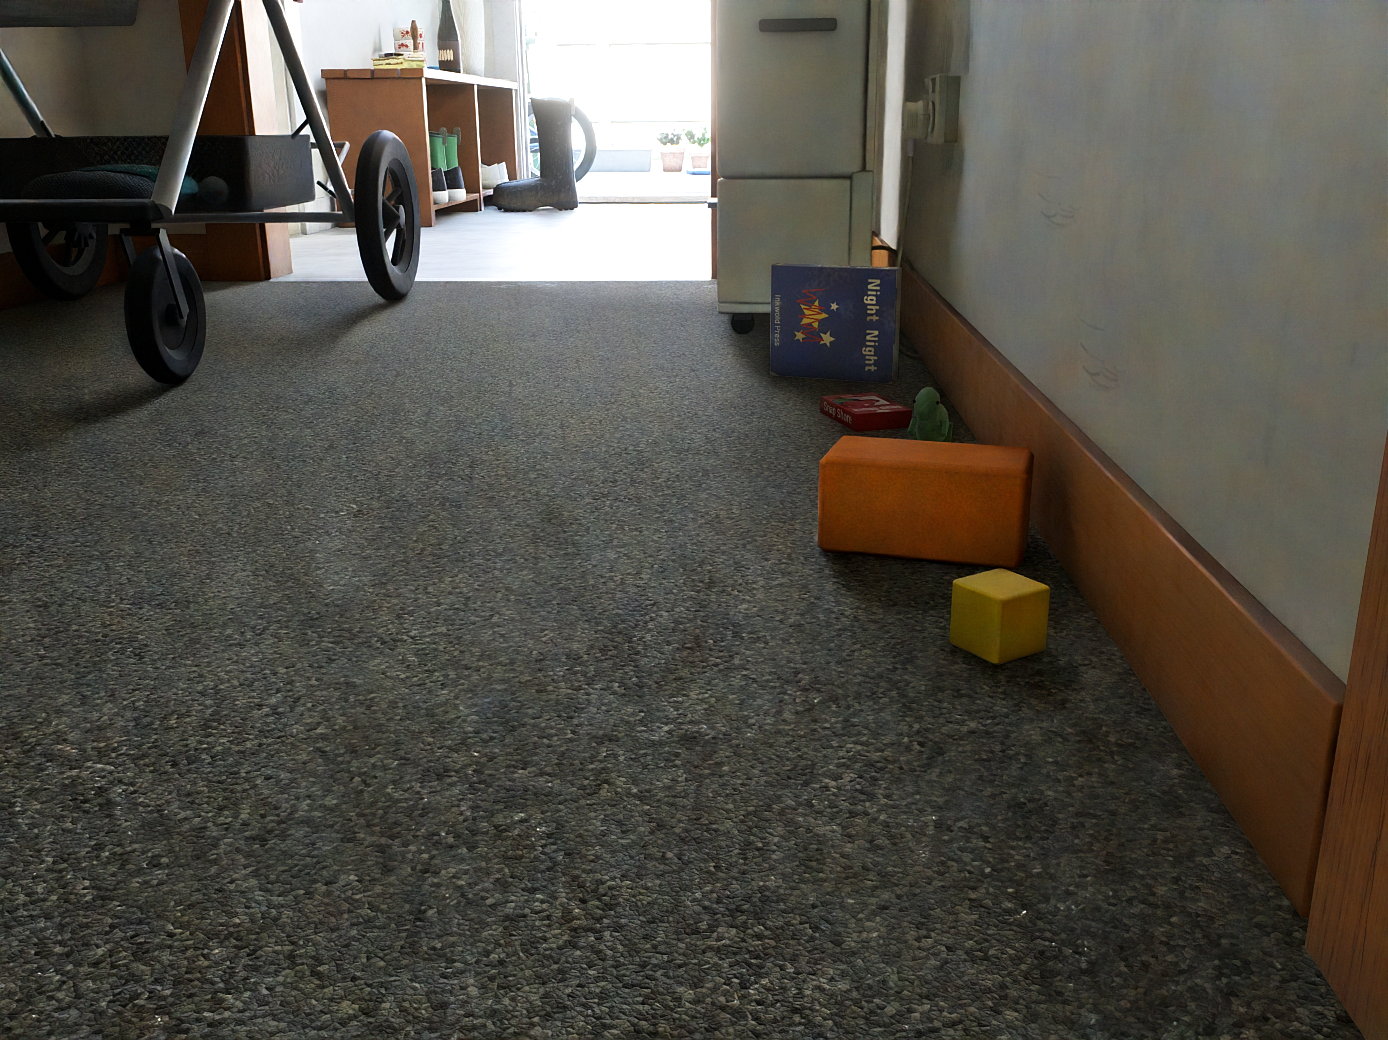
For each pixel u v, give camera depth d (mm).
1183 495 648
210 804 566
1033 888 499
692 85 11197
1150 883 502
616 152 7644
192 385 1481
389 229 2103
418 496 1032
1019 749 609
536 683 686
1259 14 554
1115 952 461
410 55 3985
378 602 804
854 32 1641
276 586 833
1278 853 498
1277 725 500
